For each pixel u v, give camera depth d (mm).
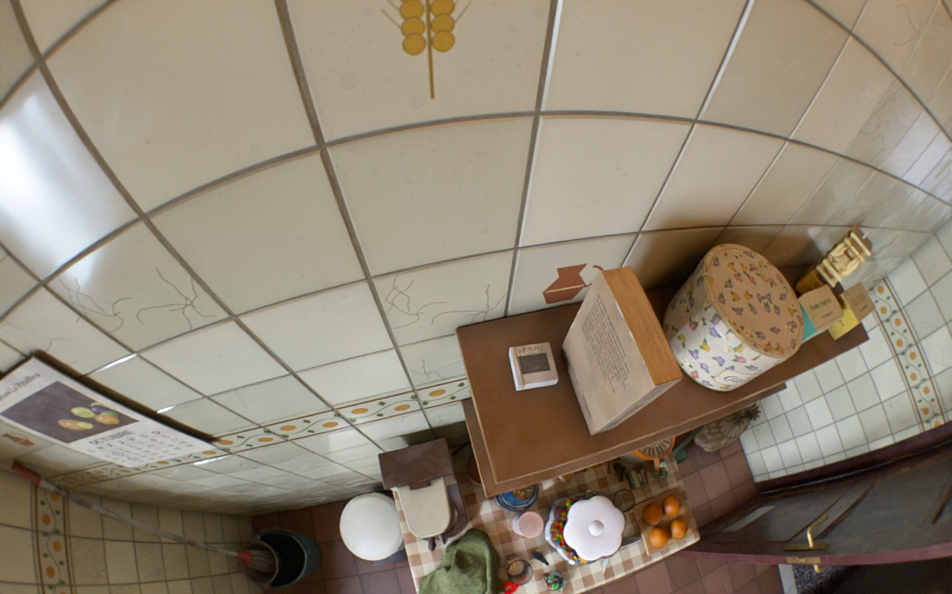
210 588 1138
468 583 951
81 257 167
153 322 270
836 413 1243
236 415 516
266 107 156
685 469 1911
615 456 712
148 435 450
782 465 1638
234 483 919
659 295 504
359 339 428
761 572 1664
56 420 302
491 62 174
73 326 214
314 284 316
